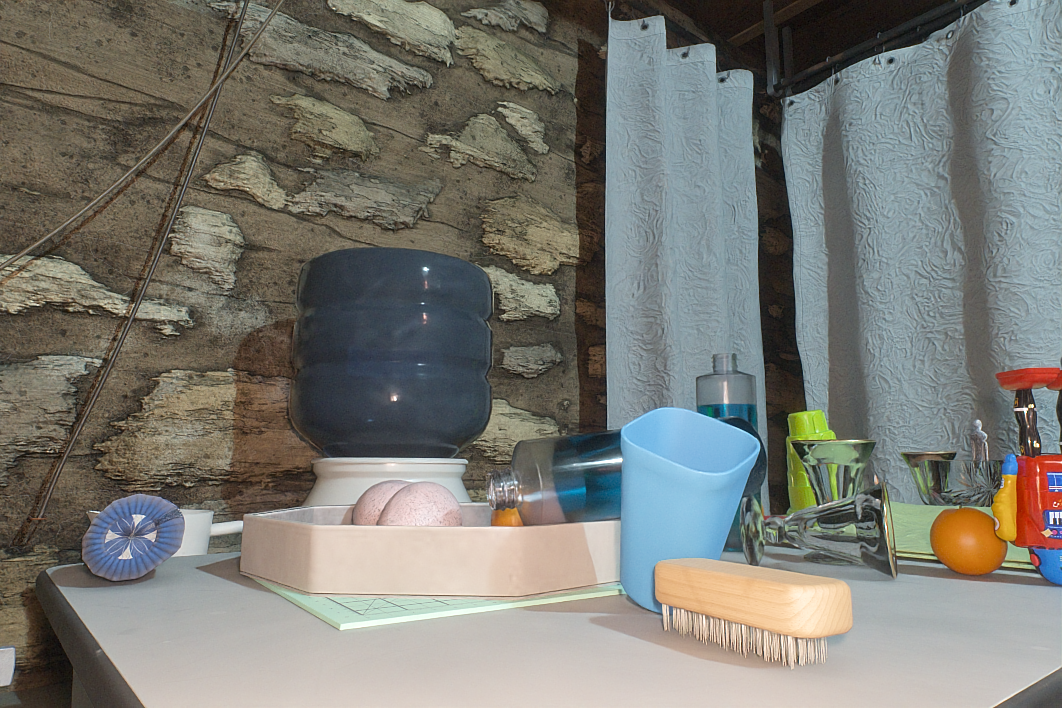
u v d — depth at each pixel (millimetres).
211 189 1016
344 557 412
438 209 1272
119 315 912
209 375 976
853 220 1529
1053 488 470
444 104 1300
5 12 879
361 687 250
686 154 1574
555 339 1394
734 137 1677
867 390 1458
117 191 930
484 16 1384
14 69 878
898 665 282
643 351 1403
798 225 1644
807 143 1659
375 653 296
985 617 375
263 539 473
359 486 824
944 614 382
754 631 298
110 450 890
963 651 304
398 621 355
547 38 1516
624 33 1517
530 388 1350
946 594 444
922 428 1390
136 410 913
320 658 288
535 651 301
